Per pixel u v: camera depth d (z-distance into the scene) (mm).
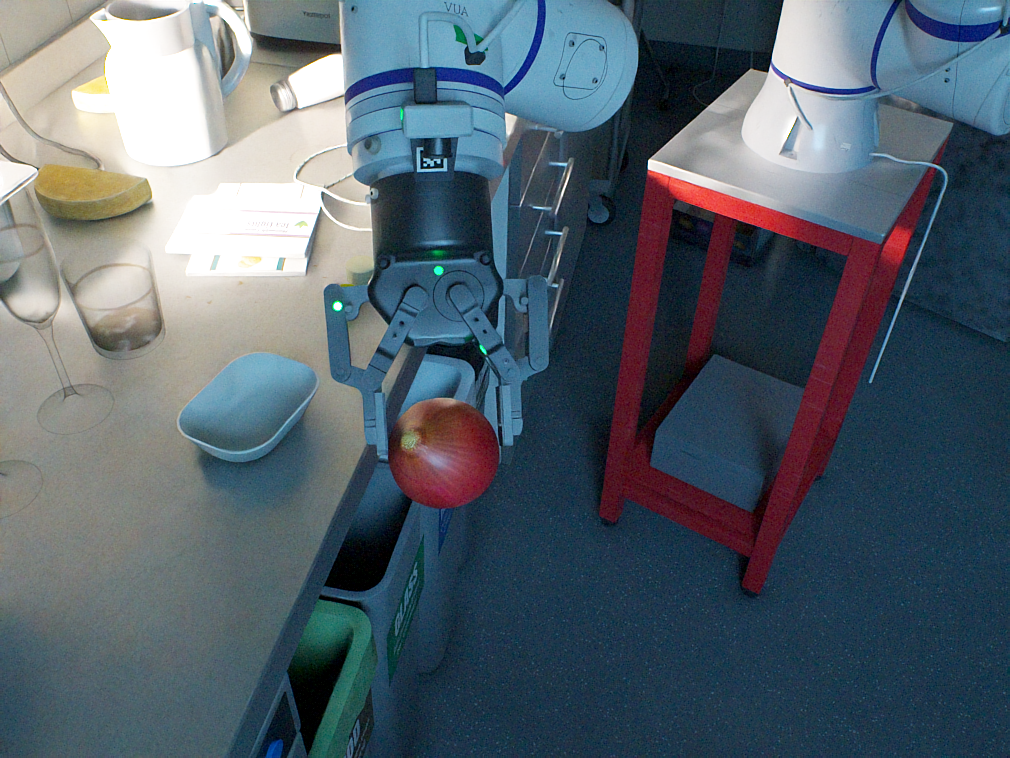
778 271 2567
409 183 543
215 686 622
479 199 558
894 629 1713
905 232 1563
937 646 1688
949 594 1774
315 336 900
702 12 3409
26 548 703
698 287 2502
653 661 1654
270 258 983
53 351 875
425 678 1620
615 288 2490
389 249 551
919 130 1432
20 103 1223
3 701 610
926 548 1856
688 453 1724
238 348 884
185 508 736
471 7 544
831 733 1558
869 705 1598
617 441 1719
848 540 1868
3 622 654
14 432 794
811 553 1842
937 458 2044
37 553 700
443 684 1612
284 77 1336
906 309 2450
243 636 651
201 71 1096
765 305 2449
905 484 1985
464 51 539
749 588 1745
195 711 608
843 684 1627
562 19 612
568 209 2079
